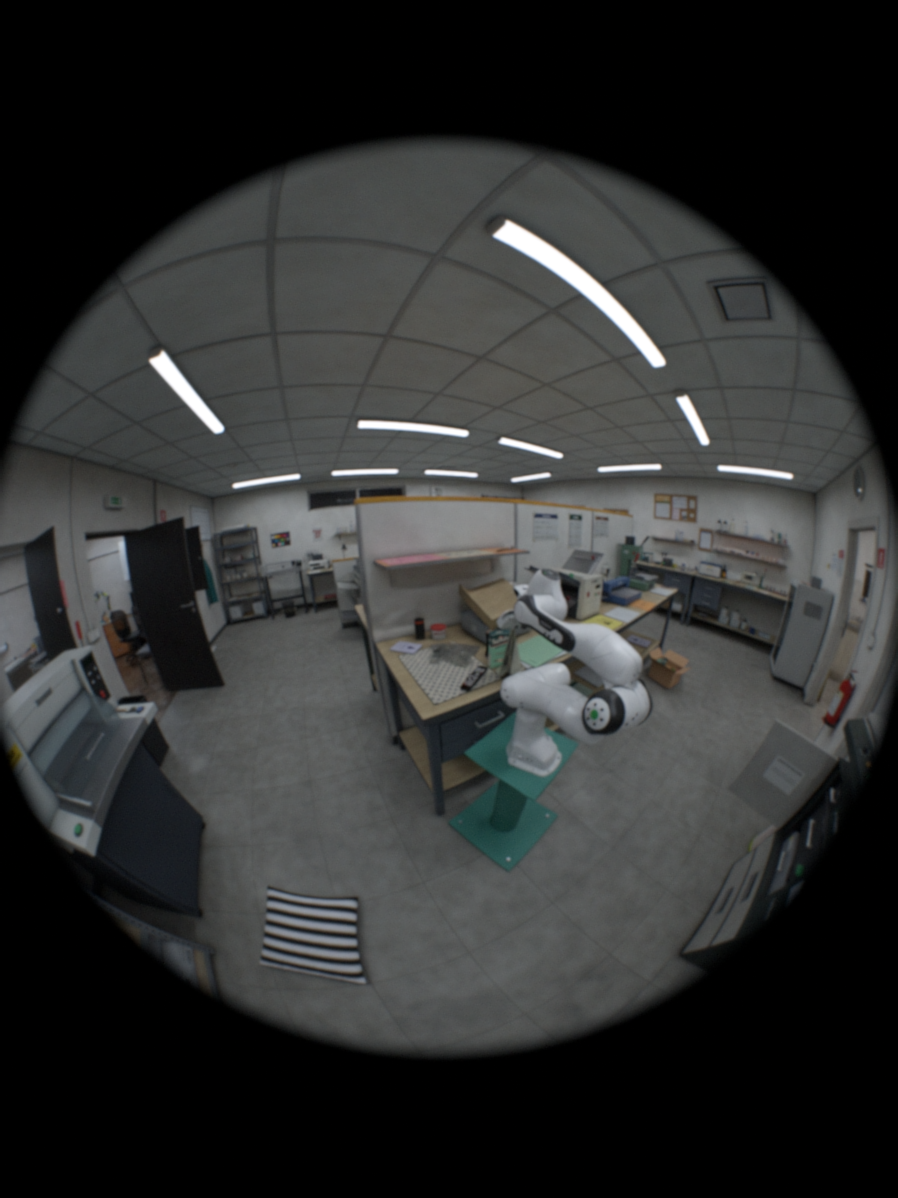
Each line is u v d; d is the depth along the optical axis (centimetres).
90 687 35.4
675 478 322.1
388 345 97.6
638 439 209.4
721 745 103.1
